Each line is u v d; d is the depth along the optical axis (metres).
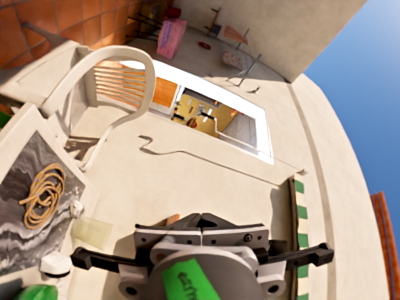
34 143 0.215
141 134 1.081
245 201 1.123
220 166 1.198
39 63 0.353
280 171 1.442
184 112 4.791
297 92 3.046
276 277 0.056
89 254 0.075
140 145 1.037
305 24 2.049
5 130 0.149
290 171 1.509
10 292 0.146
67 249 0.440
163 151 1.082
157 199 0.906
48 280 0.300
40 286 0.198
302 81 3.979
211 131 5.300
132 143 1.021
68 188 0.397
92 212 0.685
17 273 0.176
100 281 0.561
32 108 0.188
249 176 1.257
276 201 1.236
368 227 1.801
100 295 0.522
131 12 1.302
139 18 1.541
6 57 0.382
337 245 1.267
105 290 0.546
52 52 0.405
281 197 1.280
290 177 1.411
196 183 1.055
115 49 0.487
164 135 1.149
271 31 2.386
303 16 1.943
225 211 1.026
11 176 0.168
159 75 1.775
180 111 4.784
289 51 2.607
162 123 1.196
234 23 2.441
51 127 0.558
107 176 0.853
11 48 0.387
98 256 0.075
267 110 1.937
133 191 0.874
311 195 1.471
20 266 0.186
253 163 1.347
